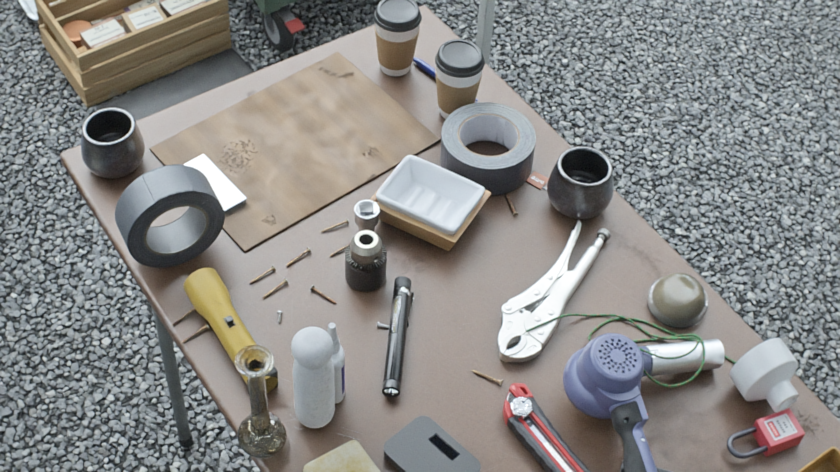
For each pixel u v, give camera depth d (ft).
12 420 7.117
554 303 4.853
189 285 4.764
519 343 4.723
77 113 8.815
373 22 9.562
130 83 8.931
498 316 4.873
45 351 7.464
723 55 9.486
